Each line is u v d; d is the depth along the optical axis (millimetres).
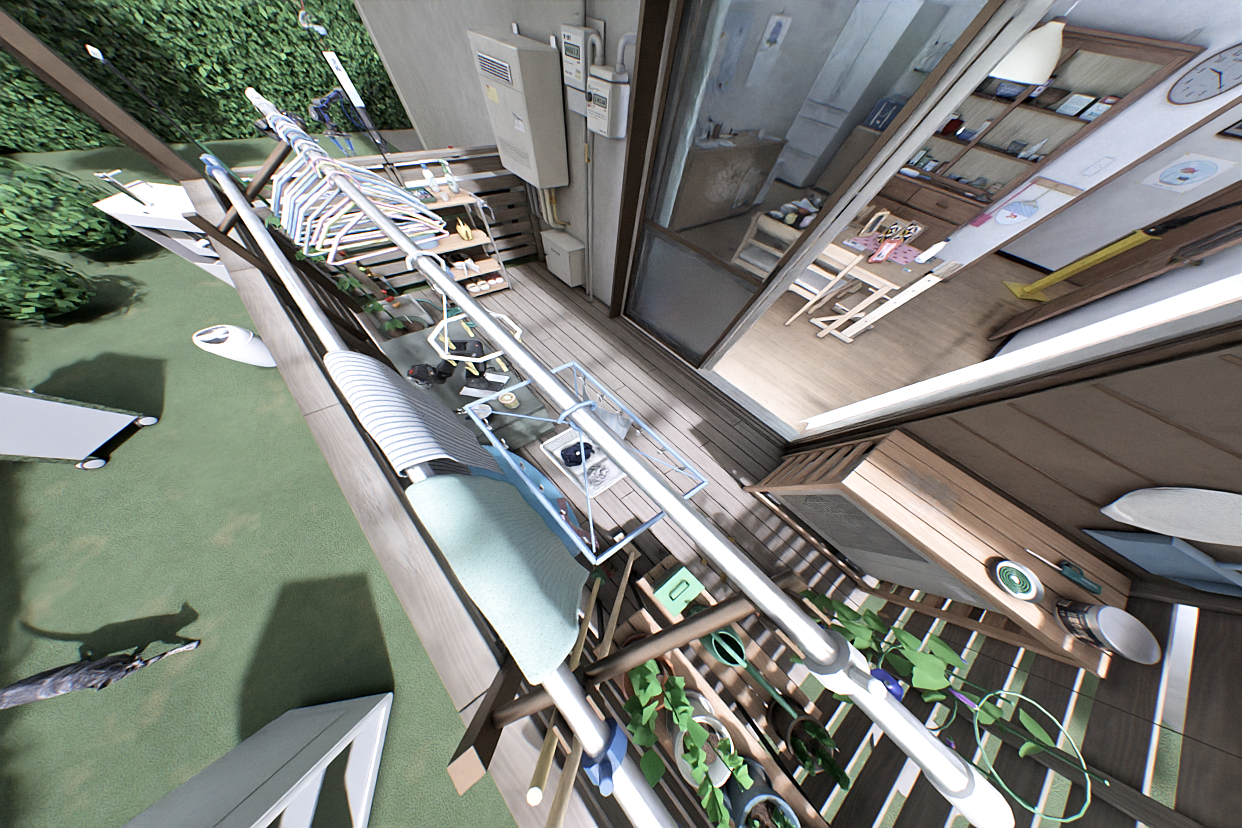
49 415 1357
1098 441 823
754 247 1308
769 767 816
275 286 1114
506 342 398
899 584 1363
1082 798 685
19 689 964
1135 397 723
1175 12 1841
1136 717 742
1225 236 1964
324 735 952
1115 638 787
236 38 3203
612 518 1662
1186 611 1024
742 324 1754
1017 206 2716
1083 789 694
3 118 2906
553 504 1617
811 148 952
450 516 391
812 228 1094
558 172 1785
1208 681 730
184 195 1677
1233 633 774
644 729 665
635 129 1243
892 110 782
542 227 2556
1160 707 739
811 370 2426
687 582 1178
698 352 2202
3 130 2955
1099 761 716
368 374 515
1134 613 913
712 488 1781
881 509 1019
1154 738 705
